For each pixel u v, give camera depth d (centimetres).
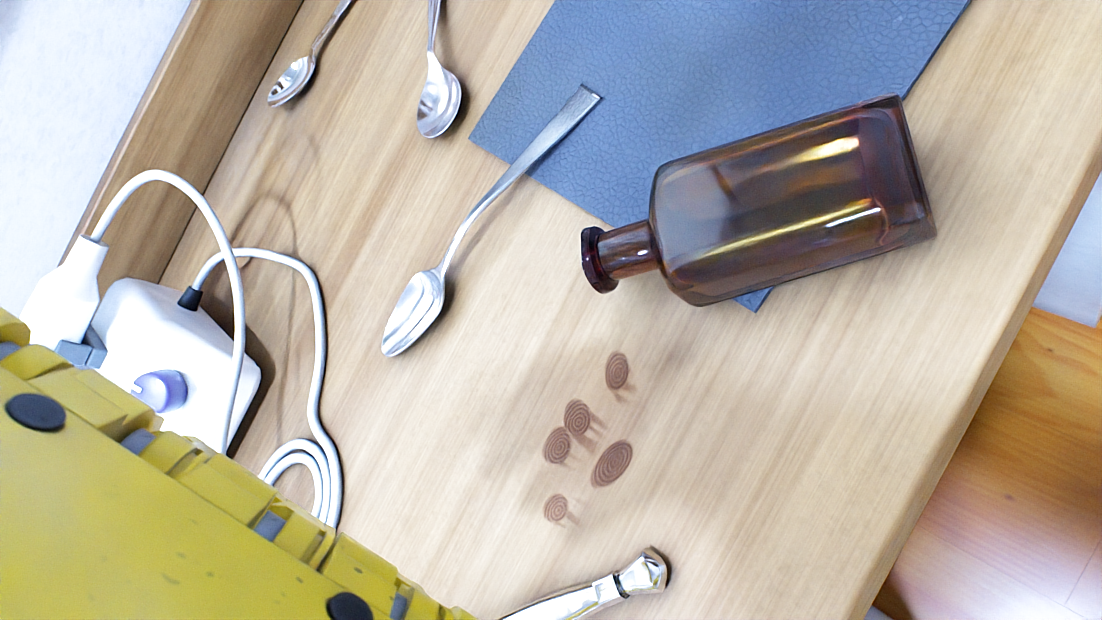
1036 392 87.8
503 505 26.7
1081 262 70.2
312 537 9.2
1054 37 20.0
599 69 29.9
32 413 7.1
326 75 43.9
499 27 35.1
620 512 23.8
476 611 26.0
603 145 28.5
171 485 7.7
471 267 31.3
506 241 30.5
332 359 35.3
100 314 39.6
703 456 22.6
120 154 44.6
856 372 20.6
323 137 41.9
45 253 45.3
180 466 8.8
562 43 31.7
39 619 5.2
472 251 31.6
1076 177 18.8
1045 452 85.5
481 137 33.1
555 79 31.3
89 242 36.0
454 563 27.2
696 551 21.9
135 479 7.4
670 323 24.7
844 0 24.0
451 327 31.0
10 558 5.5
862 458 19.9
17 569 5.4
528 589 25.0
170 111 45.6
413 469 29.9
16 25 39.8
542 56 32.2
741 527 21.3
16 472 6.3
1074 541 81.4
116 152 45.0
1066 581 80.7
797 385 21.5
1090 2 19.7
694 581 21.7
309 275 37.8
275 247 41.5
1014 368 90.0
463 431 28.9
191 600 6.3
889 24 22.8
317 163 41.5
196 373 35.5
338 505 31.5
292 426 35.6
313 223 39.9
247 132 48.0
